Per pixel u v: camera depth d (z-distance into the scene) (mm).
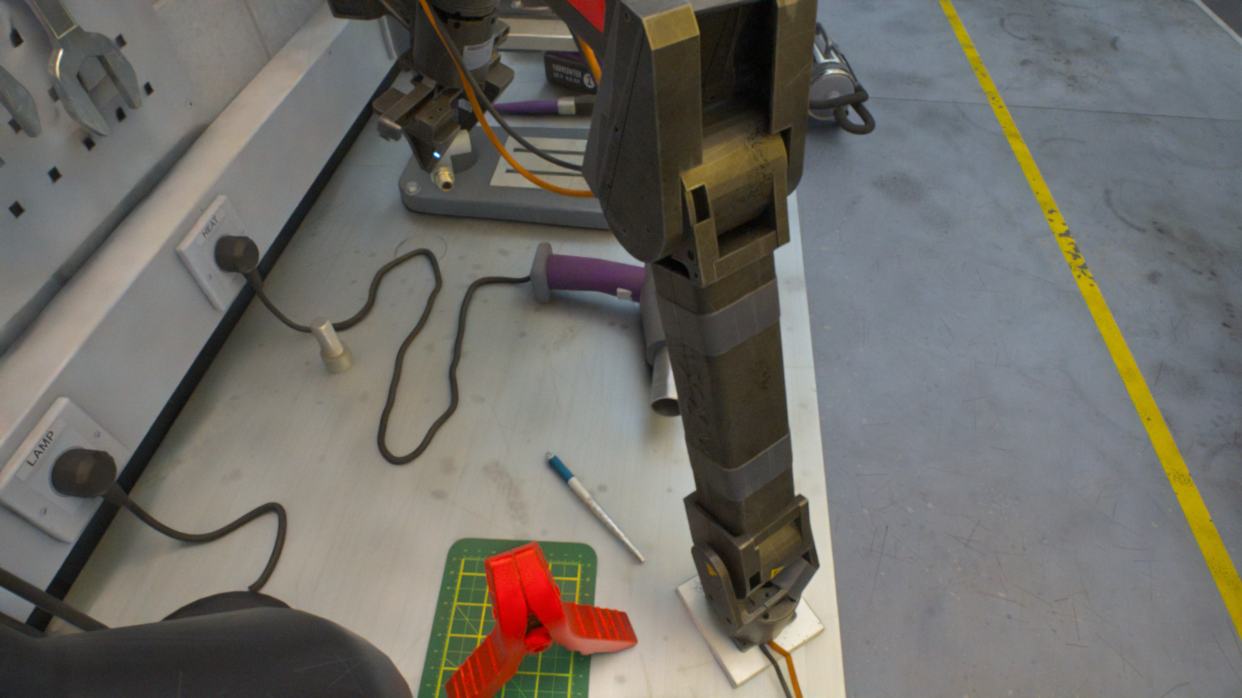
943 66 2925
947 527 1524
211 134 690
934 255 2123
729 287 322
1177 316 1938
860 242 2167
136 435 565
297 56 799
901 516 1544
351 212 878
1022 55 2988
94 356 516
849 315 1959
